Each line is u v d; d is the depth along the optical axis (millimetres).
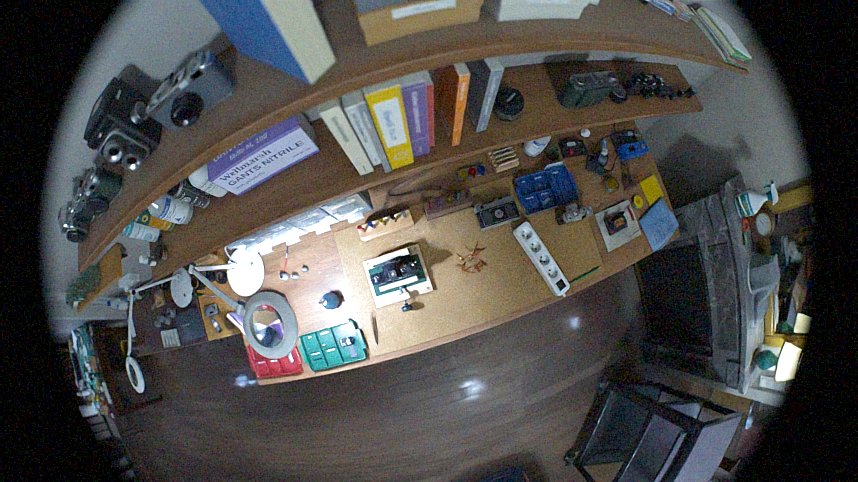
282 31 177
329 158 570
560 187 972
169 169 259
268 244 832
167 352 1669
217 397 1617
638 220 955
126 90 172
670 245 1234
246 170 496
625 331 1628
